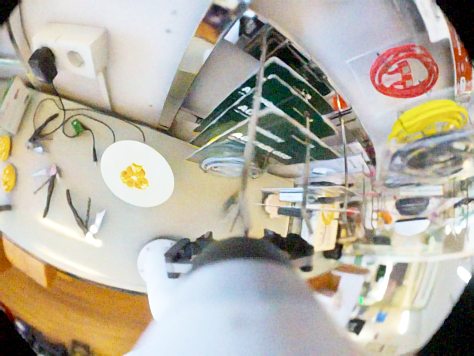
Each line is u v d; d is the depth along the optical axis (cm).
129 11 10.7
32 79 14.7
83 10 7.9
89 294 73.3
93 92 27.7
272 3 9.7
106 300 79.9
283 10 10.2
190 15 12.3
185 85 20.7
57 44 8.9
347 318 154.1
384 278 220.2
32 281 39.5
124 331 76.0
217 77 22.0
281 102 14.6
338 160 26.4
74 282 69.2
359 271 212.1
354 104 19.2
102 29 12.1
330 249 58.2
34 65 8.0
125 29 13.4
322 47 12.9
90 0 6.9
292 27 11.9
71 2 5.5
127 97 29.6
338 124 22.0
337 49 12.3
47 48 9.0
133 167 24.6
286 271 5.8
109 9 9.5
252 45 13.4
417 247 75.0
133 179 26.0
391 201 43.4
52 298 47.7
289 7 9.6
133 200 28.5
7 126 10.5
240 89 18.2
